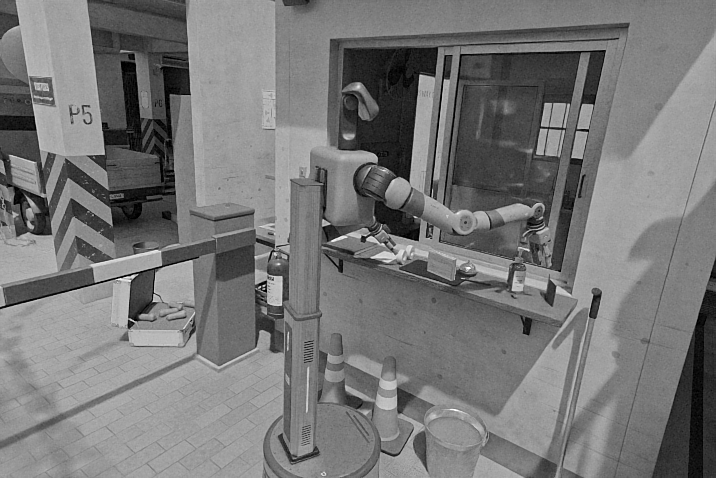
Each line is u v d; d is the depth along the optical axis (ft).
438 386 7.891
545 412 6.808
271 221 11.371
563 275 6.556
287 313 5.816
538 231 5.574
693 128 5.118
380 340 8.487
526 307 5.821
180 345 10.272
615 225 5.758
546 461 6.957
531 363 6.786
